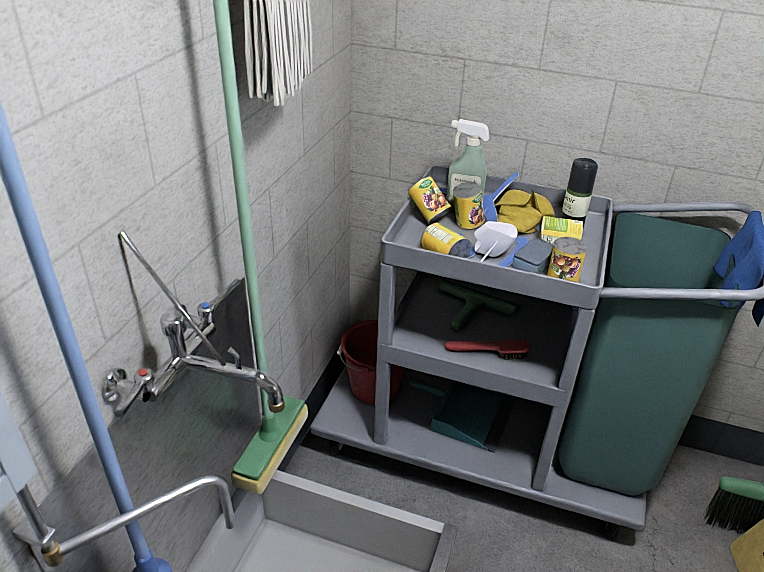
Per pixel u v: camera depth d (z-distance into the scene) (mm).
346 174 2094
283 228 1723
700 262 1797
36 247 787
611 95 1720
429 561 1787
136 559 1180
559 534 1988
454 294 2067
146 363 1254
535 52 1725
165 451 1382
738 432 2172
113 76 994
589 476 1896
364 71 1916
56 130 910
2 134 703
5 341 905
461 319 1939
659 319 1523
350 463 2185
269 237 1654
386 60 1875
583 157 1838
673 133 1719
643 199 1846
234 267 1511
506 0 1678
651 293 1455
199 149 1265
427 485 2122
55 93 893
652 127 1729
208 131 1281
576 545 1959
